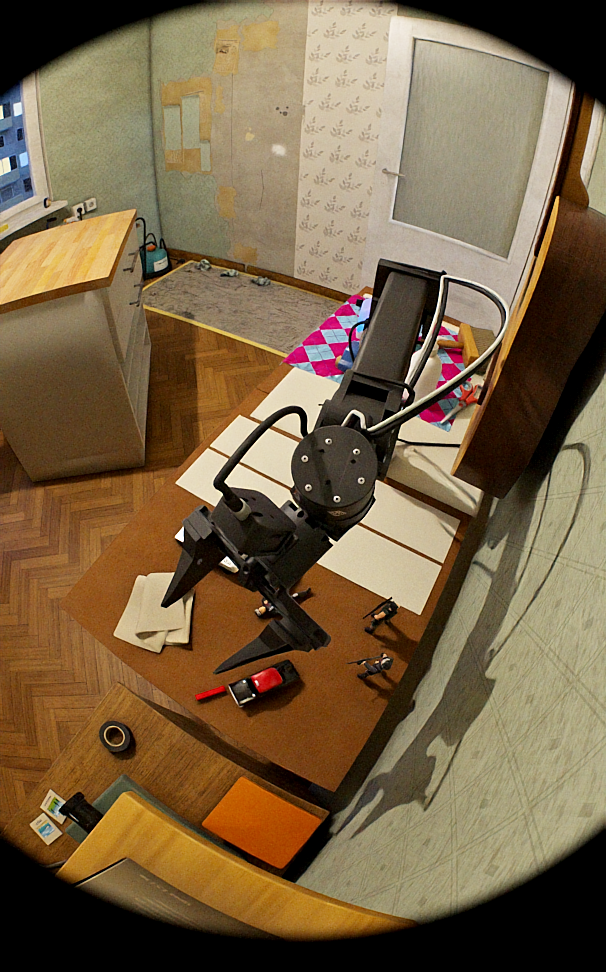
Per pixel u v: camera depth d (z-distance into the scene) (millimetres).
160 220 3008
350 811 478
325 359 1089
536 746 194
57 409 1486
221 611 678
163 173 2630
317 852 446
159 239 3139
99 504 1717
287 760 528
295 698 593
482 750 264
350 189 2148
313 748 542
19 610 1379
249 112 1987
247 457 879
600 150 622
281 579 349
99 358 1365
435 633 768
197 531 376
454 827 207
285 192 2363
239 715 571
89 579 693
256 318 2604
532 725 218
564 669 224
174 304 2710
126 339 1453
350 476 302
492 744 256
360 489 298
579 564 290
